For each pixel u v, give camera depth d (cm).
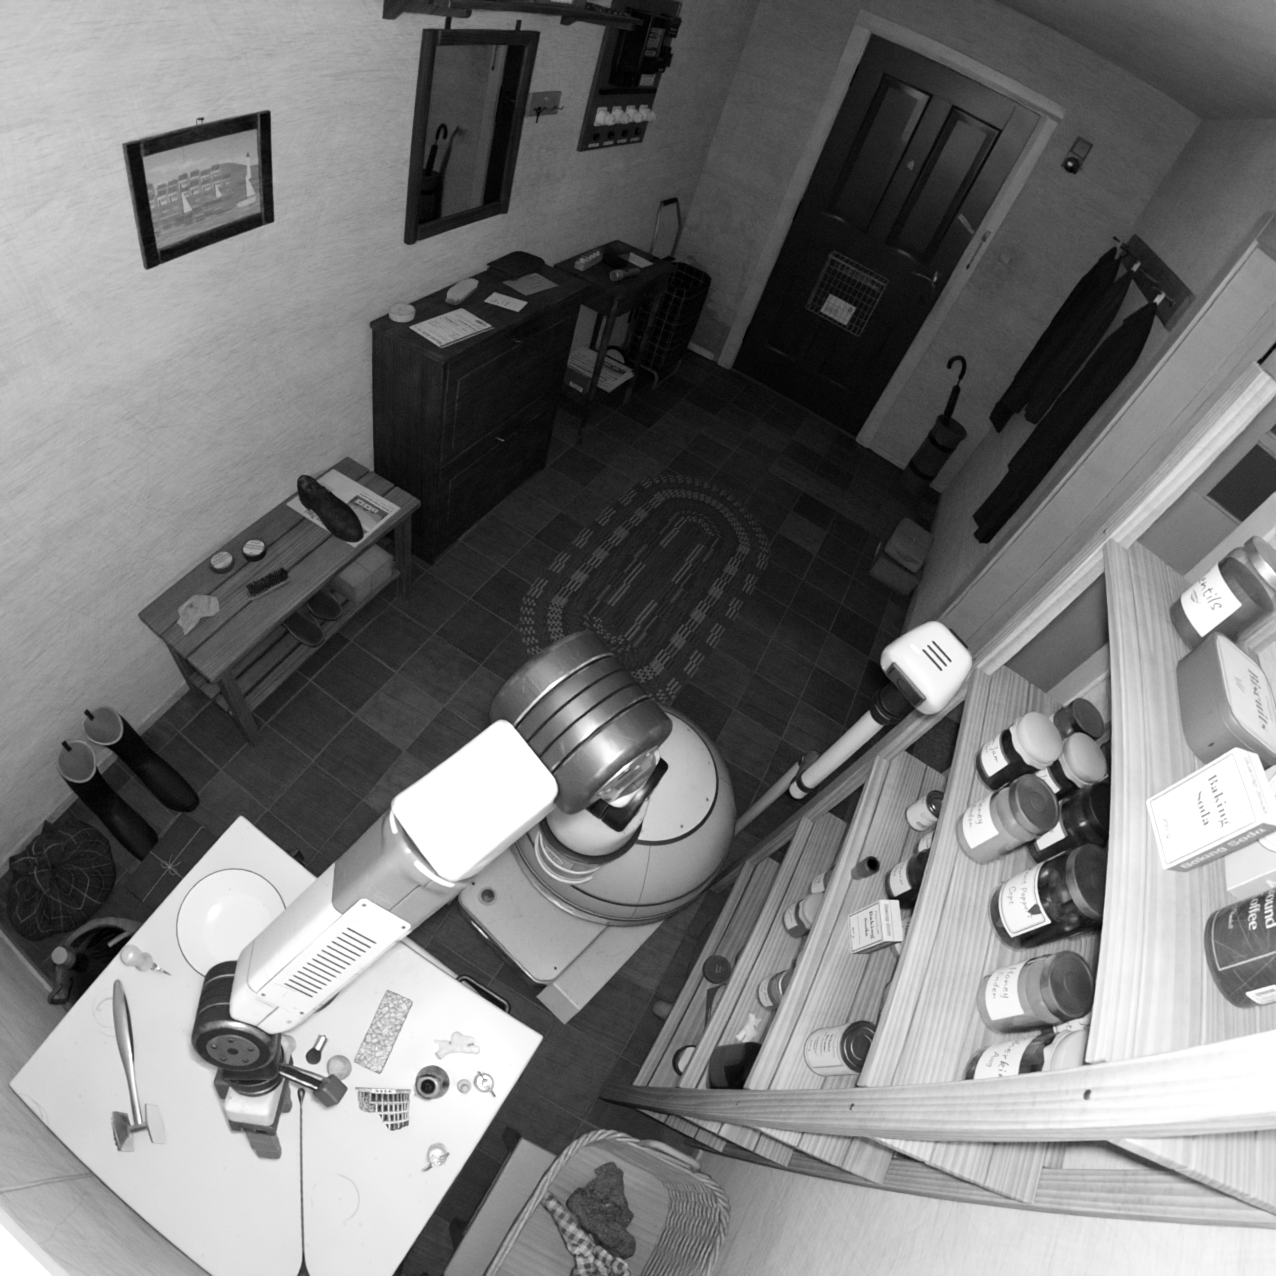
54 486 110.5
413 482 214.2
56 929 126.7
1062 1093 35.3
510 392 217.2
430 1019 86.9
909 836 114.0
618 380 299.5
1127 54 163.2
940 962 68.3
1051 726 79.8
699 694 240.0
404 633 222.0
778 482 328.8
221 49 86.6
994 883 76.3
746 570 283.6
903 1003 64.5
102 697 152.7
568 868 119.1
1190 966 39.9
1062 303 269.6
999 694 96.7
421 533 231.0
